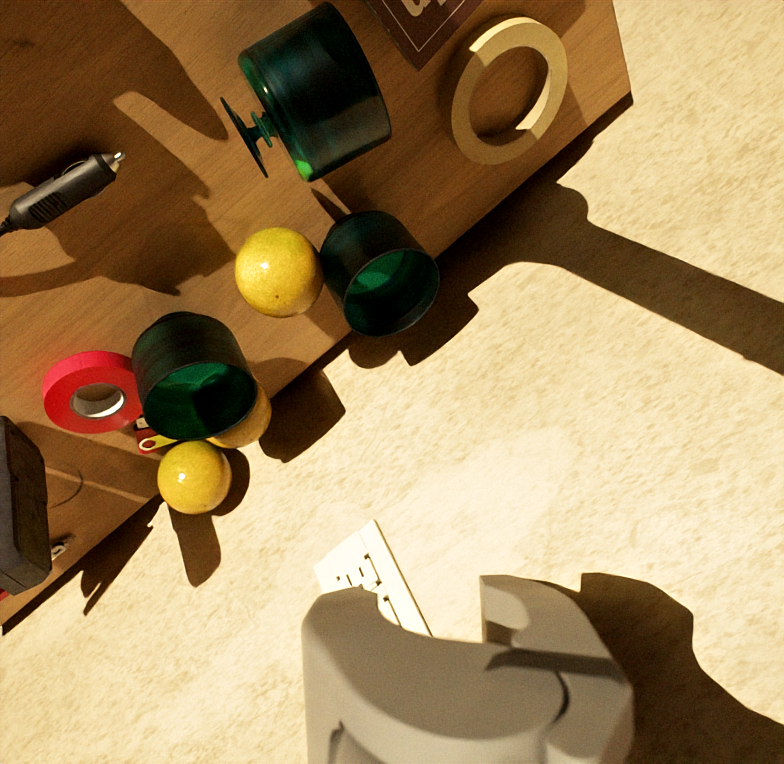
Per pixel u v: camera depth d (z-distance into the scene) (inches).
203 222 17.35
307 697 6.88
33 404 19.13
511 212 22.46
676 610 14.83
